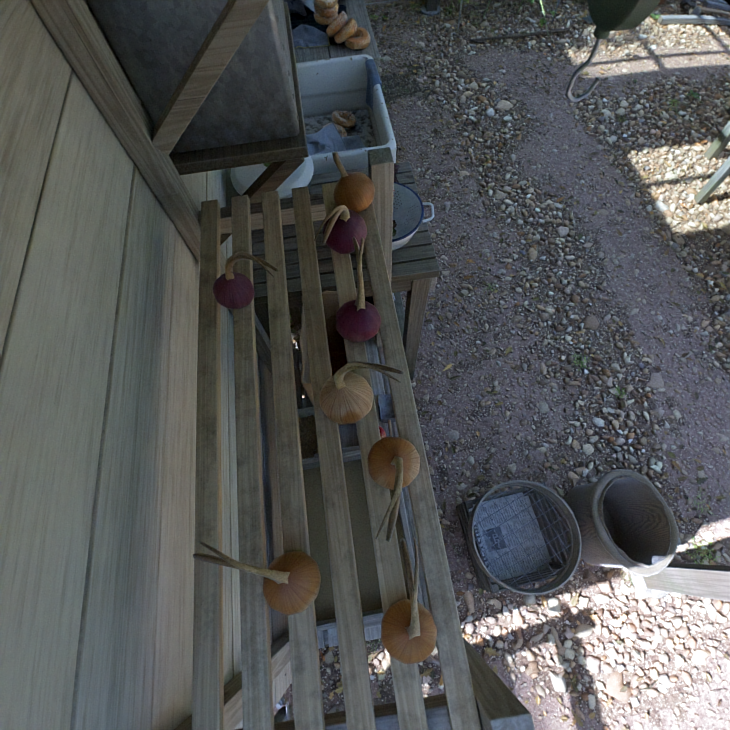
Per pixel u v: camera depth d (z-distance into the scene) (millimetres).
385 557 529
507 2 3347
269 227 761
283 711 1403
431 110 2808
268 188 886
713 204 2396
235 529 878
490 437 1889
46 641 360
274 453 1350
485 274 2248
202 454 594
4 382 358
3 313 368
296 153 797
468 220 2409
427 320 2137
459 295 2184
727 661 1505
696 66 2908
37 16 467
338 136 1665
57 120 485
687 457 1811
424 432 1912
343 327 617
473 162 2600
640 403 1933
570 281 2208
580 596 1619
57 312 438
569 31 3136
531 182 2521
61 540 395
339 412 556
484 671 555
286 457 587
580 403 1928
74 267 477
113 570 463
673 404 1911
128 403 545
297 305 1296
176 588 598
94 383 482
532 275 2250
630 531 1603
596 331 2098
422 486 563
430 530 540
